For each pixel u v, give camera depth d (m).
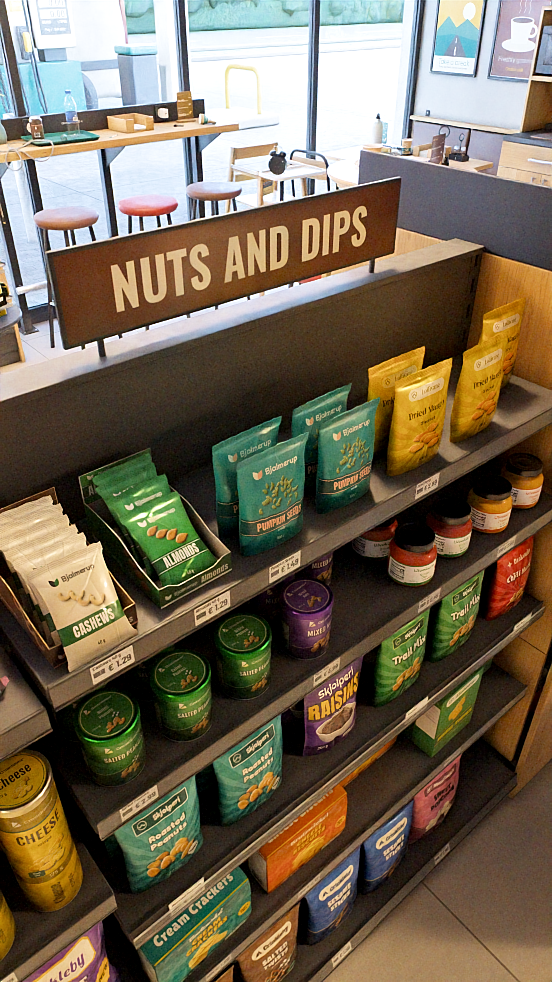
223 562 0.866
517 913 1.629
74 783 0.870
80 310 0.856
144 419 0.963
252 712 0.948
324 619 0.992
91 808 0.844
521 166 4.625
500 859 1.730
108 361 0.895
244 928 1.200
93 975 0.985
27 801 0.743
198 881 1.017
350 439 0.930
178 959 1.085
